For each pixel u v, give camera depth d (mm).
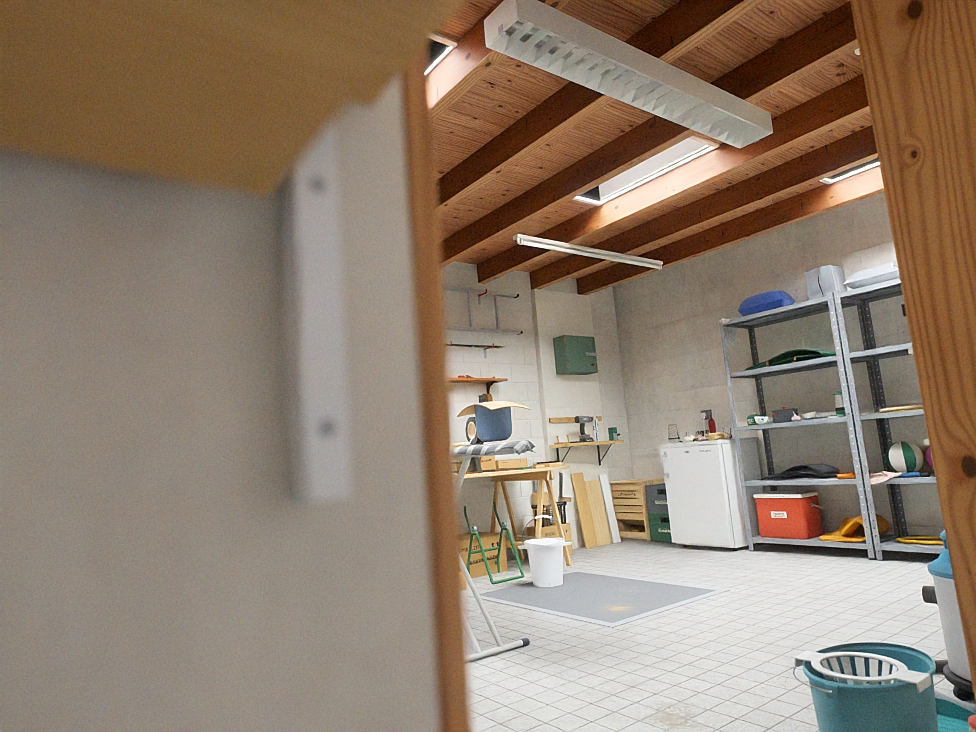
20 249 237
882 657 1617
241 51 174
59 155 220
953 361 1188
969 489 1162
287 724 265
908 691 1471
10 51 167
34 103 190
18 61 171
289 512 280
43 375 235
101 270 252
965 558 1164
